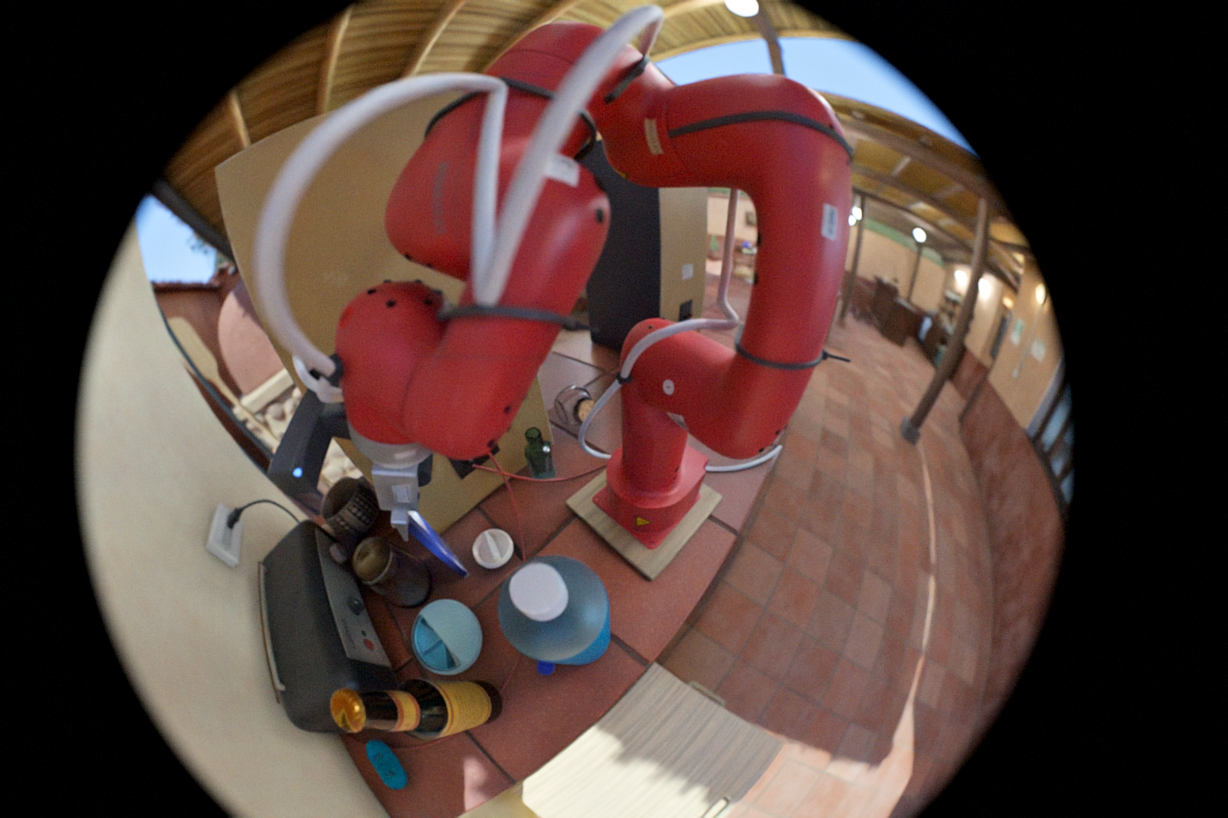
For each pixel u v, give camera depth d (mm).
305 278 147
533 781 307
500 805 265
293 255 125
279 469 107
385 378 111
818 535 1183
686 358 196
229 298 724
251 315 845
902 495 1143
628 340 248
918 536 902
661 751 335
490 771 185
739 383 143
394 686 234
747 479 442
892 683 446
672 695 422
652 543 382
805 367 117
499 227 63
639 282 599
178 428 158
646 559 367
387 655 293
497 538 415
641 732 374
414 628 308
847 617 826
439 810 127
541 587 141
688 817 198
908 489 1151
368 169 126
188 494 159
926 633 490
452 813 127
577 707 248
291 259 126
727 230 141
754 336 120
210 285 1063
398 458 162
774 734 582
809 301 91
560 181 76
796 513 1311
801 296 90
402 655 295
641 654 287
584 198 84
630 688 459
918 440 1409
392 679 240
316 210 117
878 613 754
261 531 355
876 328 3392
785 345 111
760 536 1272
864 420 1708
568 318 118
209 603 120
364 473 290
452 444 129
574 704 251
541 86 52
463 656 278
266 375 1119
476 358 103
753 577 1133
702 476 361
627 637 305
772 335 111
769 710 674
